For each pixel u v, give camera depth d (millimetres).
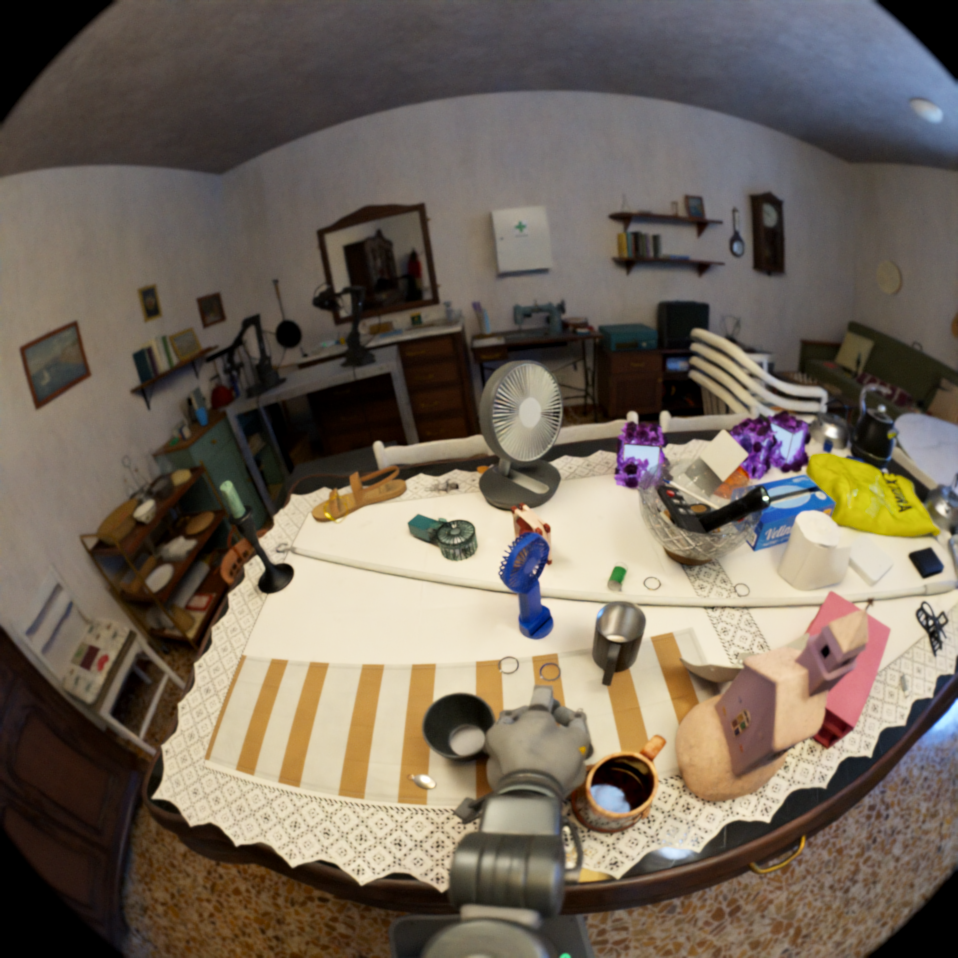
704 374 1478
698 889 241
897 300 1874
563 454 1042
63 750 388
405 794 364
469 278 2619
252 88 965
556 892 128
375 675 530
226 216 2131
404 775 388
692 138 1936
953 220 756
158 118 731
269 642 588
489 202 2315
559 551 728
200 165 1555
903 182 1119
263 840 274
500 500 843
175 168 1377
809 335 2765
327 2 511
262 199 2117
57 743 377
